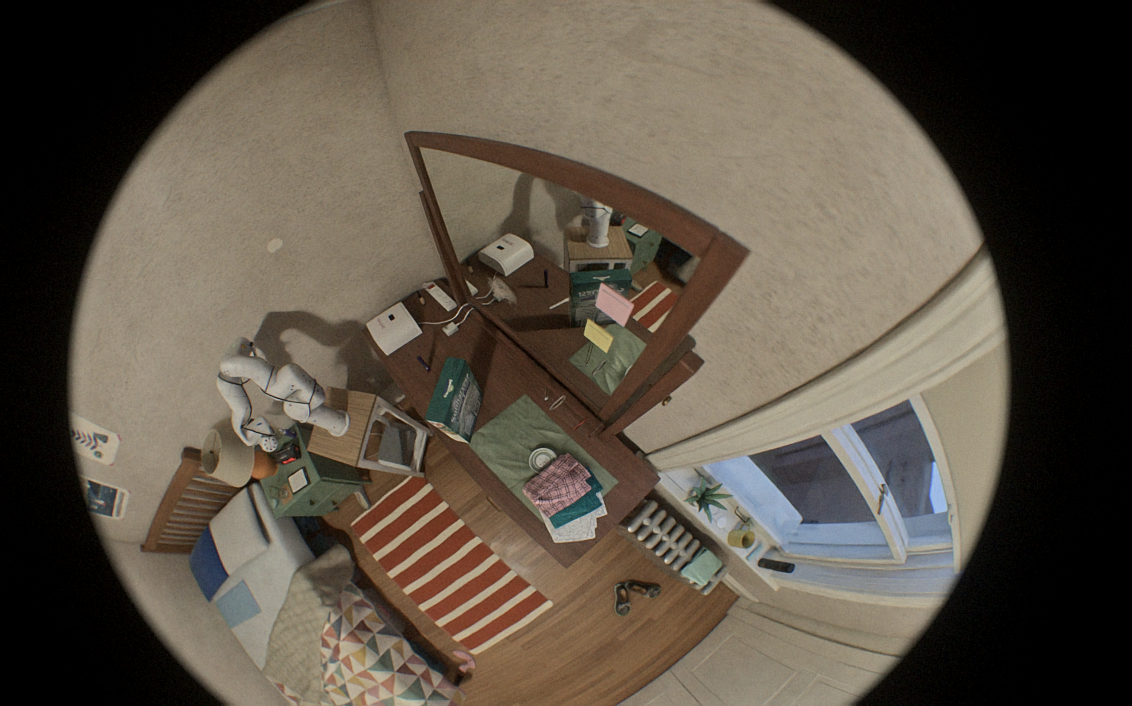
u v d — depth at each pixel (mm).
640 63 144
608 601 1324
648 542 998
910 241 73
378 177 700
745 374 409
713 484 924
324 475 1123
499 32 162
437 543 1475
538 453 927
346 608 898
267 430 732
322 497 1181
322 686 444
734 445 523
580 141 313
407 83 360
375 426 1799
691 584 934
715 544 1043
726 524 865
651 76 156
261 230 513
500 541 1506
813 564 563
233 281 538
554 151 361
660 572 1398
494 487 886
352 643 703
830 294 205
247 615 584
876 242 114
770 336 323
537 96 272
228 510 809
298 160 434
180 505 570
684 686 762
